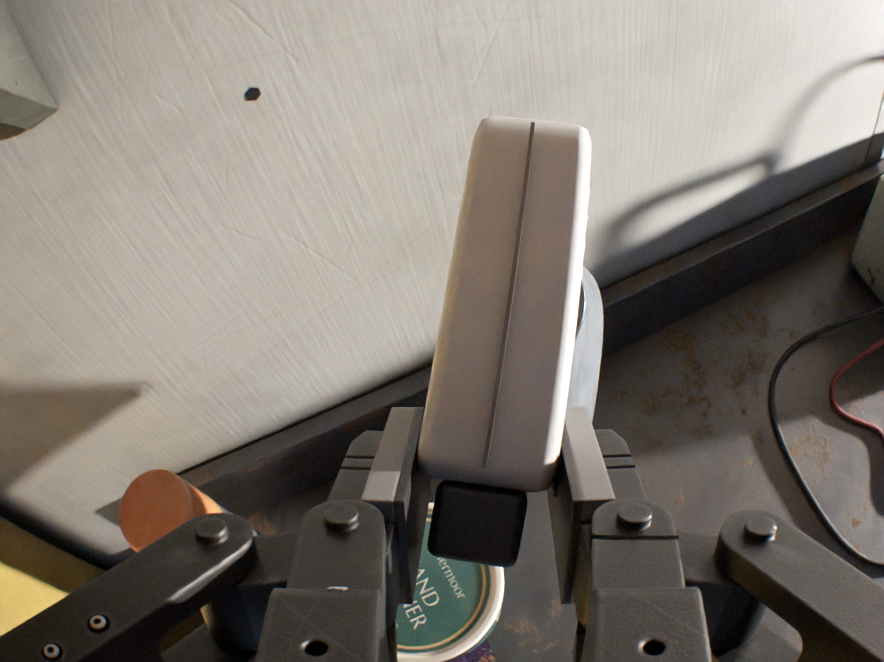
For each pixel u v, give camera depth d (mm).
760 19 345
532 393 103
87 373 365
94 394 383
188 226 319
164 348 382
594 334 224
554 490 112
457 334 107
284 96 283
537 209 112
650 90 372
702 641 51
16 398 348
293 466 522
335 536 80
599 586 68
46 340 327
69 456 420
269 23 248
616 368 587
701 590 73
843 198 559
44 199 258
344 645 54
